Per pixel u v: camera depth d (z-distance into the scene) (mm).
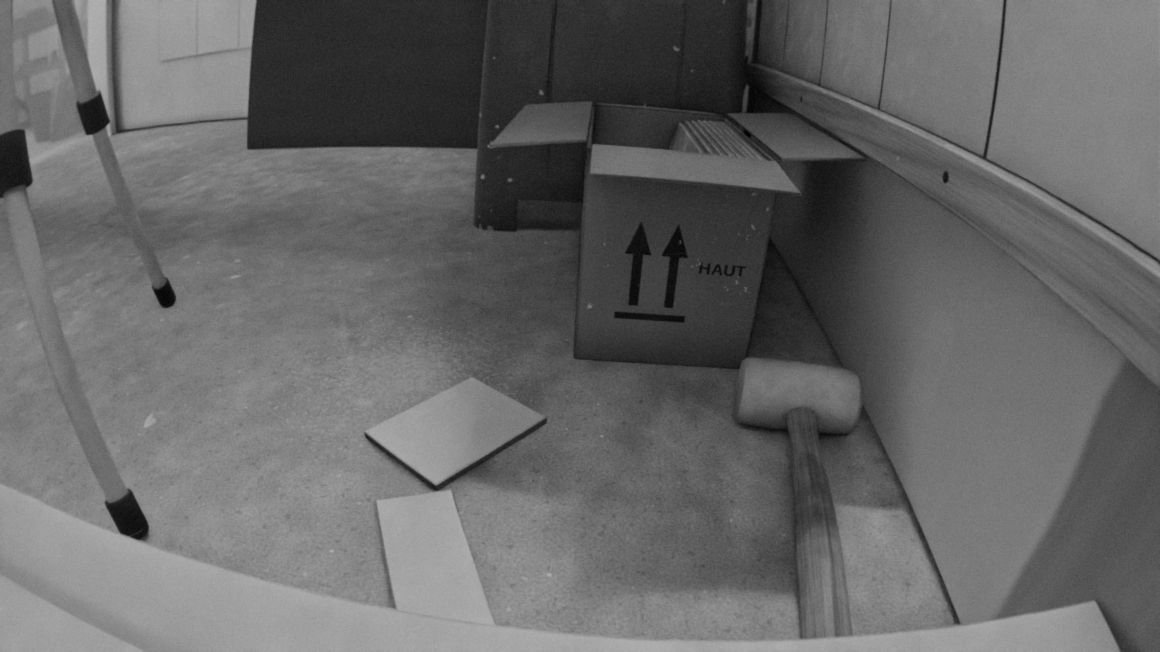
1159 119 176
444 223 975
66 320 623
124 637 174
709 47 831
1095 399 238
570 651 201
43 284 300
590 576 386
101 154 508
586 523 430
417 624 205
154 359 567
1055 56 252
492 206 937
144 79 1912
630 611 361
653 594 374
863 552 405
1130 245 205
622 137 788
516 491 455
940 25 388
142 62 1879
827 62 670
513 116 879
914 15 431
